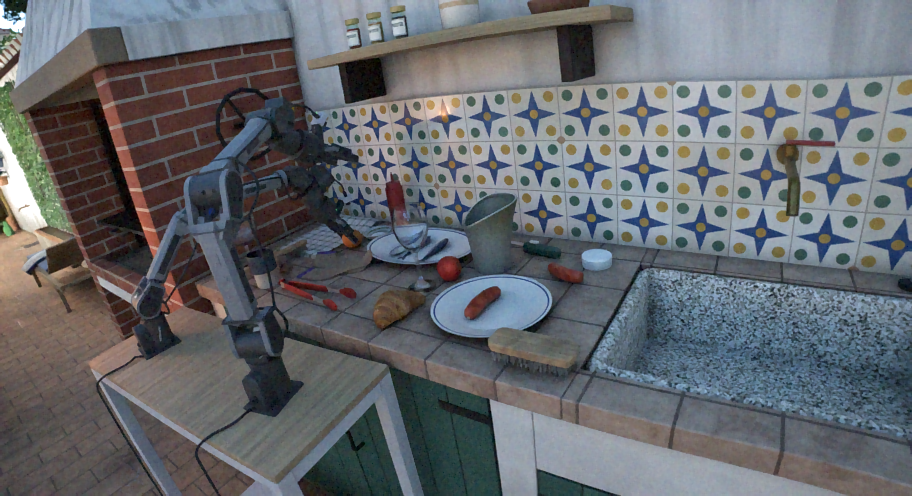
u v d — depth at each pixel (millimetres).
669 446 635
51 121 1833
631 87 1033
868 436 525
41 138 1809
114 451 1942
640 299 993
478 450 942
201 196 709
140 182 1227
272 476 667
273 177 1231
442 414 958
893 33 724
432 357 875
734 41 878
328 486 1534
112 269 1876
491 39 1192
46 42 1398
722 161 980
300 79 1655
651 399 678
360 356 991
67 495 1711
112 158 2070
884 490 477
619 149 1110
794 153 838
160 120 1253
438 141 1406
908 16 706
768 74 866
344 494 1481
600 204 1197
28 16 1622
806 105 836
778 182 925
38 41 1484
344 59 1237
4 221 7512
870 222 843
